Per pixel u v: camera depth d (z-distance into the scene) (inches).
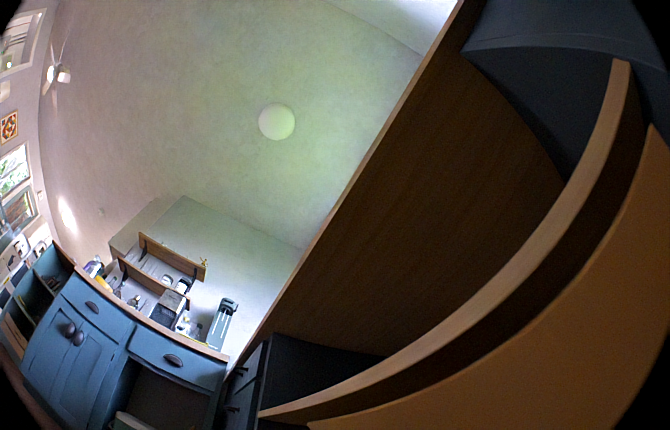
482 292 4.73
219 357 33.09
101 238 104.53
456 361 5.81
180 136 74.27
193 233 74.22
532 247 3.84
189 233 73.14
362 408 9.23
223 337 46.51
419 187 14.66
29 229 66.44
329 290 19.72
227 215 91.11
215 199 87.47
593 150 2.57
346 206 15.42
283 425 14.59
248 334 55.77
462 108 11.92
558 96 5.80
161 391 29.30
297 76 65.34
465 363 6.08
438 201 15.14
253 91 67.48
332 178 82.41
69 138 69.24
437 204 15.26
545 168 13.36
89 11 35.77
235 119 72.00
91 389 12.05
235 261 75.15
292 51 61.26
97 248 110.40
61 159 74.99
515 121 11.89
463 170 13.93
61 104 58.01
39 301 19.64
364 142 75.72
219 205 88.82
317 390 19.59
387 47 59.83
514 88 8.96
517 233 16.62
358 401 8.08
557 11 2.97
